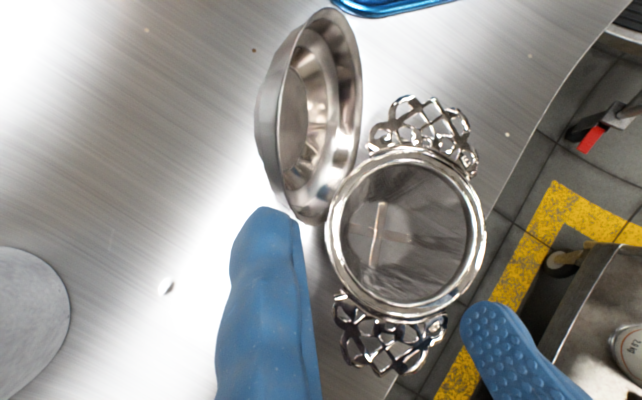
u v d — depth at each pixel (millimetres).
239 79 173
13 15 162
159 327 163
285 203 125
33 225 159
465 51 188
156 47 168
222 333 74
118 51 166
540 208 1066
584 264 900
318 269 173
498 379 122
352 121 174
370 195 171
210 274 167
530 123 191
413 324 149
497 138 188
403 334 148
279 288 72
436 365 1005
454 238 163
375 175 160
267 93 109
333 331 173
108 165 163
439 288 157
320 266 174
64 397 158
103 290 161
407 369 148
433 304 151
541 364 114
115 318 161
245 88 173
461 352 1016
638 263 900
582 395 111
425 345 149
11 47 161
